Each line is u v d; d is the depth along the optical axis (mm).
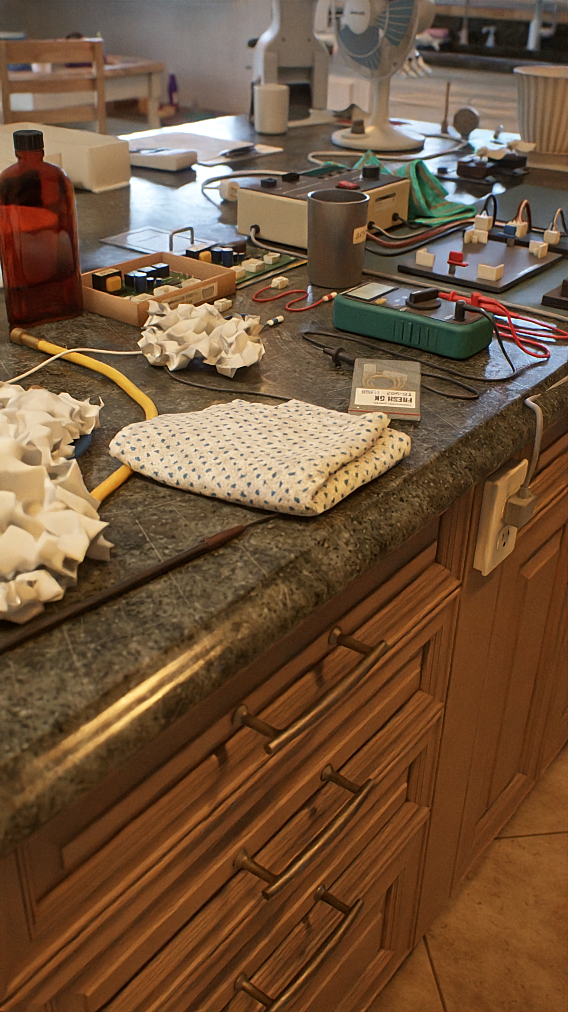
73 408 863
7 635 653
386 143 2128
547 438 1152
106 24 5674
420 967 1454
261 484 778
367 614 911
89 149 1719
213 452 821
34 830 552
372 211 1497
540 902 1556
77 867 673
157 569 711
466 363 1083
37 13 5971
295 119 2478
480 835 1467
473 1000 1410
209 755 767
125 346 1108
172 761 707
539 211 1678
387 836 1137
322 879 1016
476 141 2258
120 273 1226
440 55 3876
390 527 810
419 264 1356
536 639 1367
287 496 768
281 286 1297
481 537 1041
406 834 1181
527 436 983
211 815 778
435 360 1089
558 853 1640
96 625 664
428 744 1148
